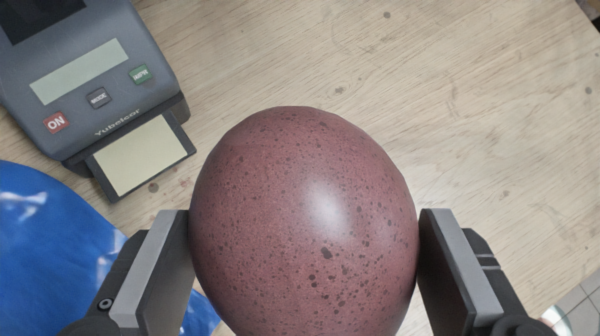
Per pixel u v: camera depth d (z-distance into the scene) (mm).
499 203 447
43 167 404
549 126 471
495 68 477
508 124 466
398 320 103
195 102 432
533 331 72
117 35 320
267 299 88
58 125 318
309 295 86
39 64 306
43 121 313
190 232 101
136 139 366
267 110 102
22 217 387
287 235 84
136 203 407
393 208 93
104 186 356
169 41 442
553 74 484
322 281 85
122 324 82
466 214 440
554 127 471
